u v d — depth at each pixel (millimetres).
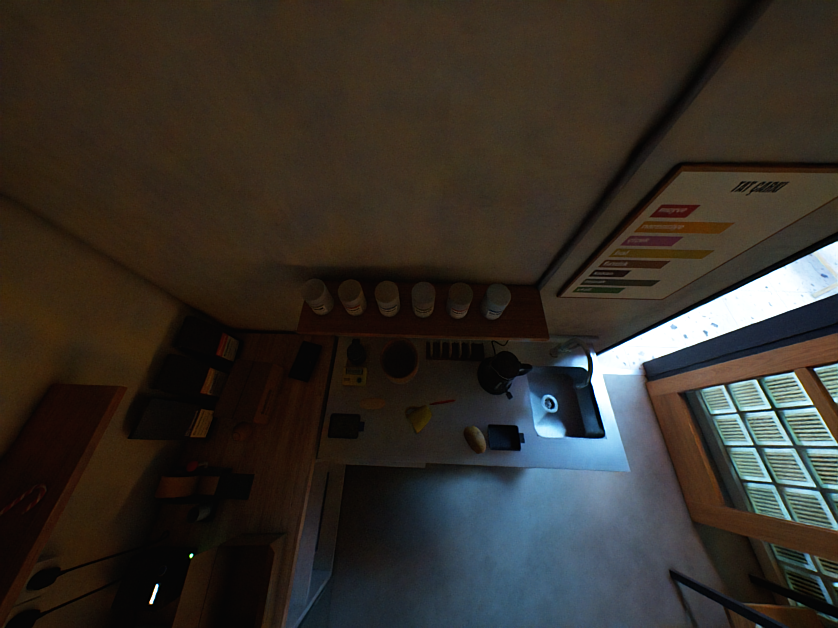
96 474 850
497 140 489
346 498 1802
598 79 403
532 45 371
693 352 1790
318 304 811
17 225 673
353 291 798
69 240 773
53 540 753
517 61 387
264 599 796
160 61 403
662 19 344
